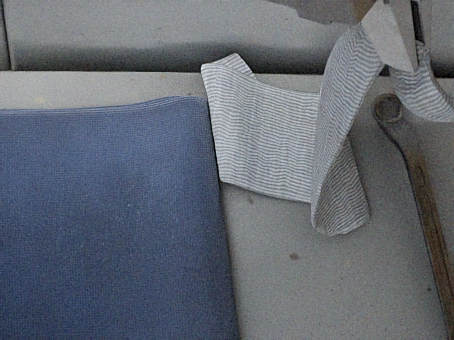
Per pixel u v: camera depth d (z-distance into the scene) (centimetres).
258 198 51.7
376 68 36.2
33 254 47.5
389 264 51.9
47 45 52.6
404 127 53.6
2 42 52.0
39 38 51.6
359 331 50.1
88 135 50.1
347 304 50.5
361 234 52.2
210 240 48.8
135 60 55.7
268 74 54.7
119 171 50.0
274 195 51.7
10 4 47.3
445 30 54.3
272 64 57.8
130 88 52.5
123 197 49.6
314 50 56.1
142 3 48.5
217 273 48.3
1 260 47.0
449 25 53.6
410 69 35.0
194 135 50.2
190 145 50.0
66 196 48.9
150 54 55.0
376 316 50.6
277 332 49.2
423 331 50.9
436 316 51.3
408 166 51.8
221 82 51.6
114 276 48.0
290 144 52.6
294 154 52.6
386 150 54.4
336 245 51.6
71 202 48.9
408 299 51.4
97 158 49.9
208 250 48.5
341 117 40.4
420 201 51.4
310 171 52.5
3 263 47.0
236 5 49.5
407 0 31.9
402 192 53.6
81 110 50.6
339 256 51.4
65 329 46.5
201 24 51.5
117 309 47.4
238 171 50.4
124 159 50.2
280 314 49.6
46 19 49.4
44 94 51.3
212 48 54.8
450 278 50.8
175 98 50.9
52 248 47.8
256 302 49.6
